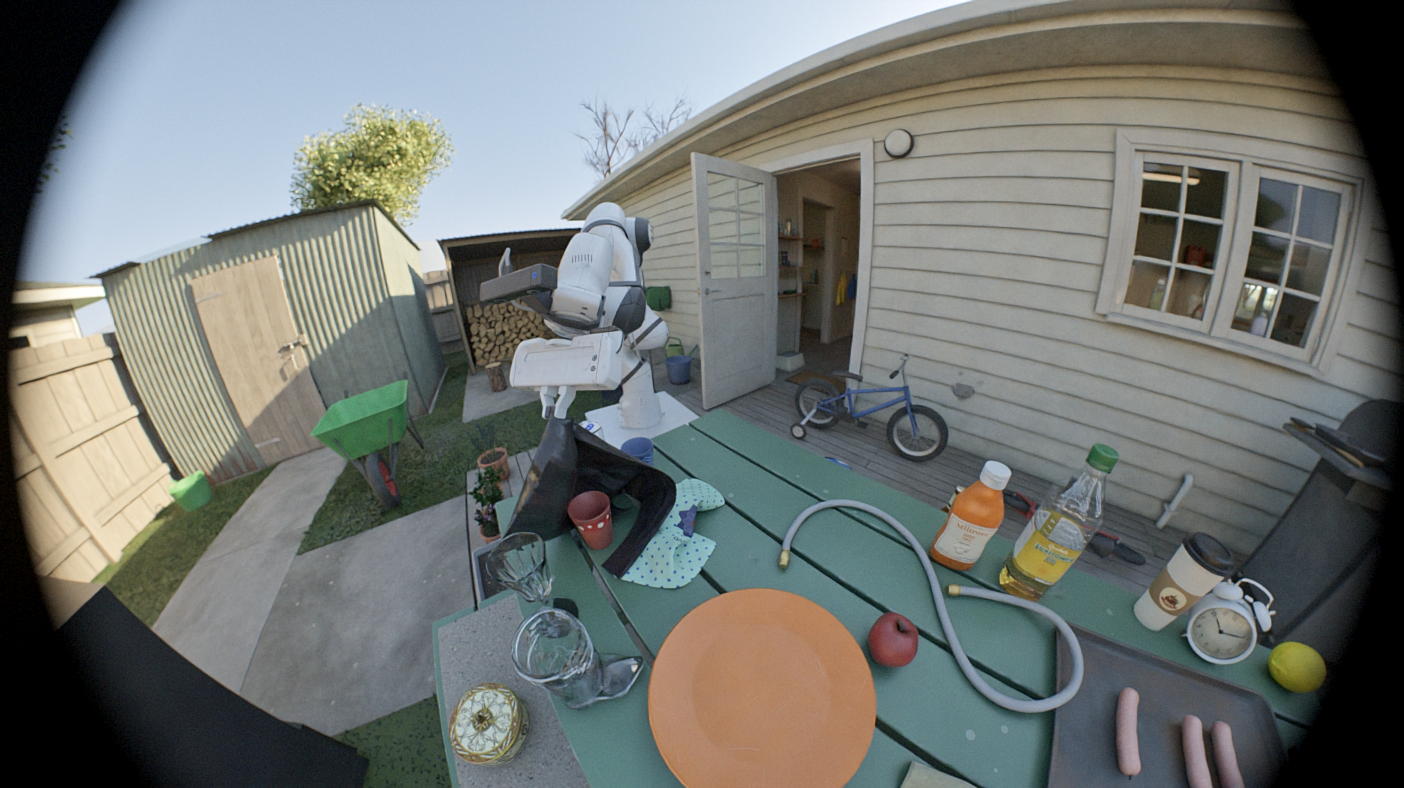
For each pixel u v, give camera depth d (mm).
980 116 1069
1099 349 964
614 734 220
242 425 1237
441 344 5036
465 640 480
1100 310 909
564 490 391
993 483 318
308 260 1489
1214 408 486
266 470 1366
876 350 2084
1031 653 218
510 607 584
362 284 1899
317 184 2809
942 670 245
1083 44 455
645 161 2859
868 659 284
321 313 1680
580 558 464
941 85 1130
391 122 3158
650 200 3734
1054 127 813
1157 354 715
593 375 372
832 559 444
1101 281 876
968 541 353
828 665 270
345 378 1950
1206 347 505
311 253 1498
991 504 324
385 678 534
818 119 1790
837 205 3683
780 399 2674
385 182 3338
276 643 431
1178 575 136
